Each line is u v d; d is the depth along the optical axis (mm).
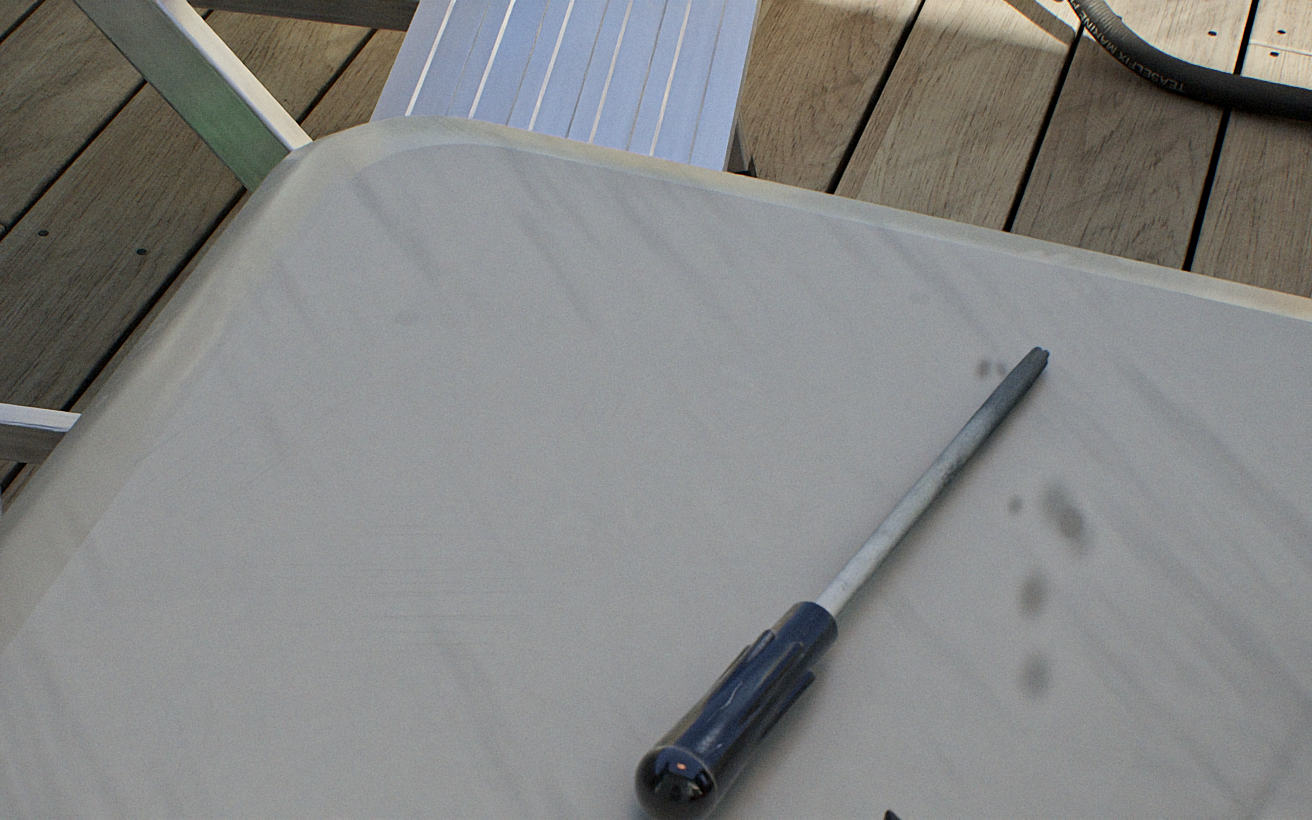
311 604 748
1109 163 2183
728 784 685
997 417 813
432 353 840
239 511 778
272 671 727
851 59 2296
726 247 892
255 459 796
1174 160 2193
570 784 698
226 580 754
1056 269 891
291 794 691
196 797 690
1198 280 895
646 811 681
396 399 821
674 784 673
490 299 863
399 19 2067
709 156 1690
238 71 1447
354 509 780
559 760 705
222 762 700
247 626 740
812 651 720
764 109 2223
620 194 914
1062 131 2219
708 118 1727
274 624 741
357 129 945
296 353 837
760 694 699
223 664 728
